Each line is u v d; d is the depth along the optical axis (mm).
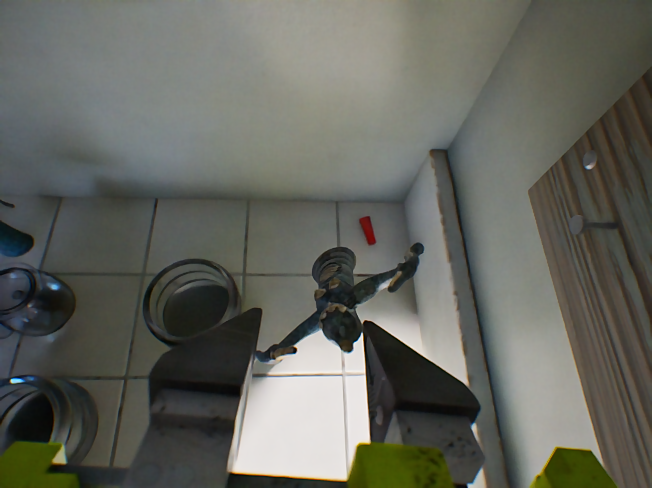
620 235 169
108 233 461
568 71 234
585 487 103
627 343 165
